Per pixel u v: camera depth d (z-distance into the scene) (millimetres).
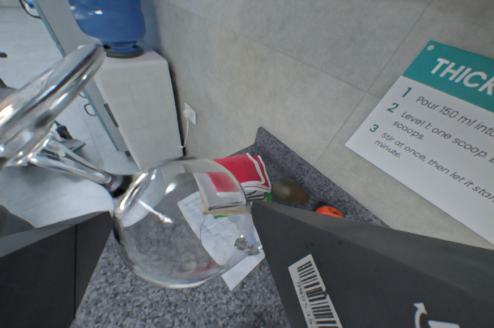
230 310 302
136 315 280
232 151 812
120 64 730
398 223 370
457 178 266
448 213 292
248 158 543
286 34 386
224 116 736
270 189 493
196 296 308
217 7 508
